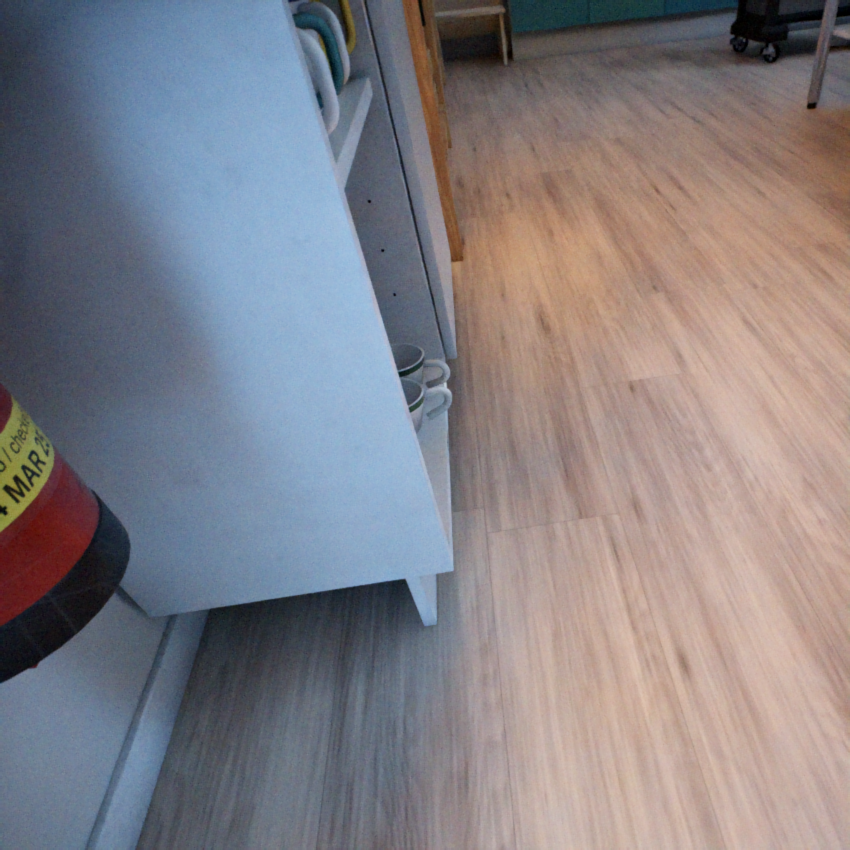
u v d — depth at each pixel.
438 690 0.700
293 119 0.372
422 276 0.890
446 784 0.625
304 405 0.514
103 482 0.541
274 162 0.387
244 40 0.343
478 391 1.125
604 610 0.761
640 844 0.572
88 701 0.586
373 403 0.522
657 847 0.569
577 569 0.810
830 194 1.669
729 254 1.452
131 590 0.642
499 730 0.661
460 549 0.852
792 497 0.873
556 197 1.819
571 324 1.274
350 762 0.649
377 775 0.637
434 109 1.309
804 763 0.612
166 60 0.345
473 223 1.722
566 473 0.946
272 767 0.652
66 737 0.553
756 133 2.115
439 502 0.746
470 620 0.766
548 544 0.845
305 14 0.485
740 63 2.929
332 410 0.521
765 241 1.487
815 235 1.490
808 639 0.710
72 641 0.578
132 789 0.610
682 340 1.195
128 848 0.592
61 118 0.357
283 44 0.347
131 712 0.644
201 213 0.402
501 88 2.949
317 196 0.404
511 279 1.448
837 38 2.133
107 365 0.466
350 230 0.422
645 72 2.952
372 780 0.633
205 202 0.398
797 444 0.952
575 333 1.246
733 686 0.676
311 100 0.367
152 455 0.528
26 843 0.496
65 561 0.347
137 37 0.336
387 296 0.904
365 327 0.473
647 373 1.123
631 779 0.614
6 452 0.315
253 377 0.490
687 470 0.930
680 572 0.793
